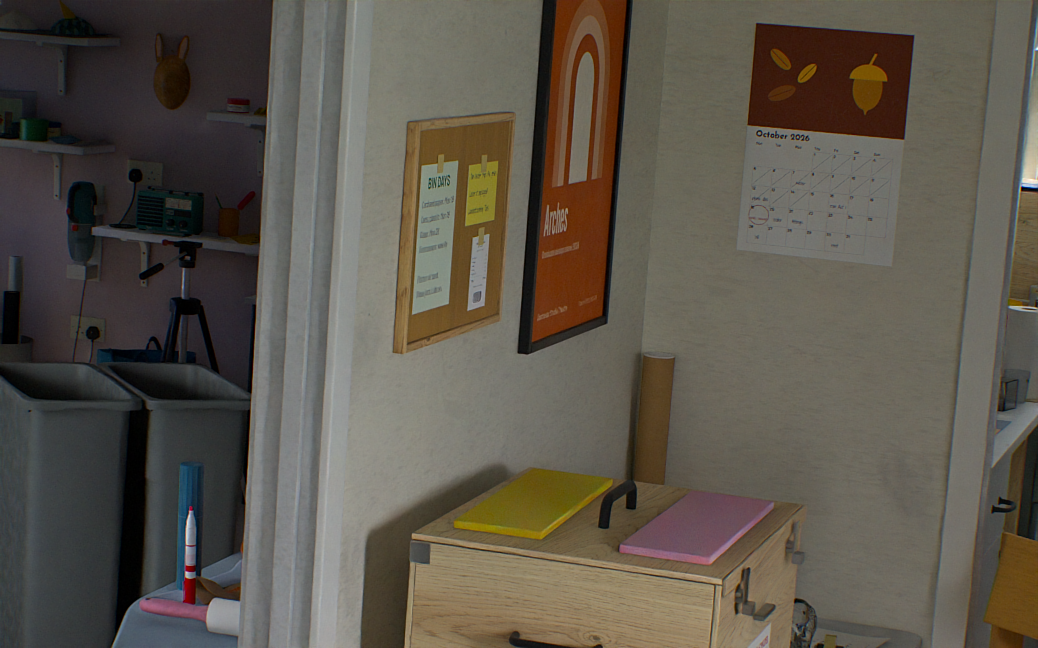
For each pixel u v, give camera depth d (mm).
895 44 4553
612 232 4441
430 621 3460
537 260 4046
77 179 9316
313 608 3351
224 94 9069
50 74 9295
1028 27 4459
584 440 4502
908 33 4545
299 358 3302
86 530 5697
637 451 4753
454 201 3658
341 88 3243
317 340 3303
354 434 3429
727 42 4660
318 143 3259
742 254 4705
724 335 4737
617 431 4705
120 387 5821
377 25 3329
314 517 3339
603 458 4636
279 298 3313
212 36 9054
